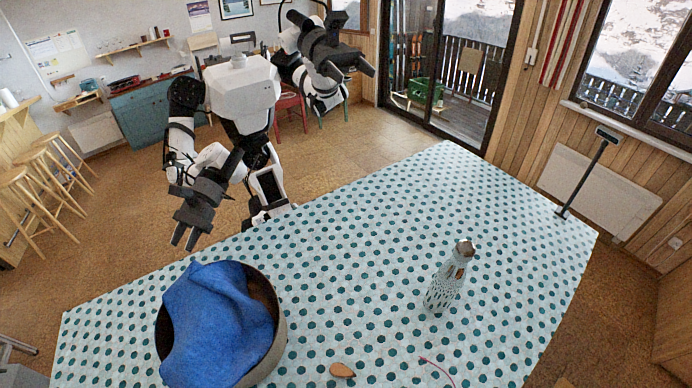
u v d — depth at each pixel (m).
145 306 0.568
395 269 0.703
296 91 3.978
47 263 1.413
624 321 1.086
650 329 1.011
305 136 2.953
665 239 1.178
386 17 2.820
